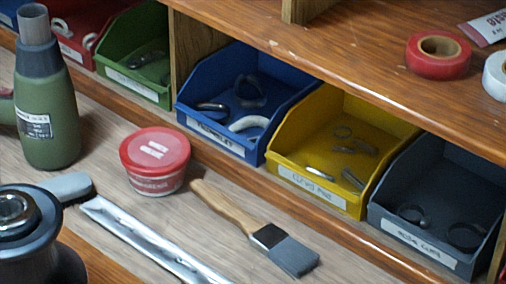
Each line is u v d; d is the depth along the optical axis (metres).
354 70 0.841
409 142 1.110
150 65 1.331
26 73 1.060
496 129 0.777
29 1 1.374
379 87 0.821
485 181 1.147
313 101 1.175
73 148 1.140
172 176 1.096
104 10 1.450
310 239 1.064
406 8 0.954
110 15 1.439
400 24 0.929
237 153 1.172
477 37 0.908
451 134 0.776
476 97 0.832
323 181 1.091
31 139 1.110
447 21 0.936
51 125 1.097
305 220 1.076
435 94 0.815
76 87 1.276
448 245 1.011
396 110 0.805
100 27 1.410
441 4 0.963
